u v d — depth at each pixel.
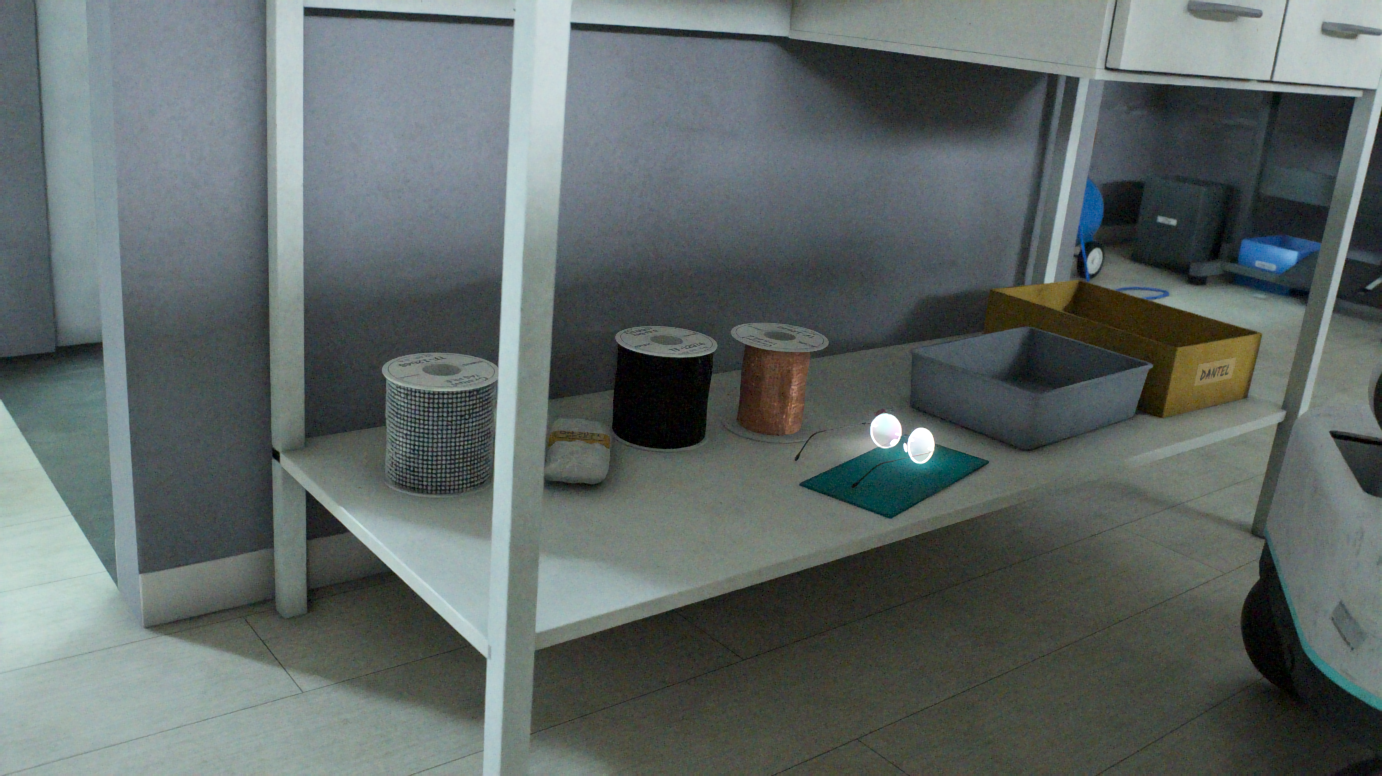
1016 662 1.513
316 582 1.530
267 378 1.415
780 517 1.339
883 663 1.484
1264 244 3.927
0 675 1.284
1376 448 1.277
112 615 1.424
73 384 2.149
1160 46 1.348
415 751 1.233
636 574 1.179
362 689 1.330
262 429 1.430
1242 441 2.430
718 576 1.191
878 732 1.341
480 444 1.320
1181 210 4.070
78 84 2.224
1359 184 1.787
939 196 2.070
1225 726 1.408
